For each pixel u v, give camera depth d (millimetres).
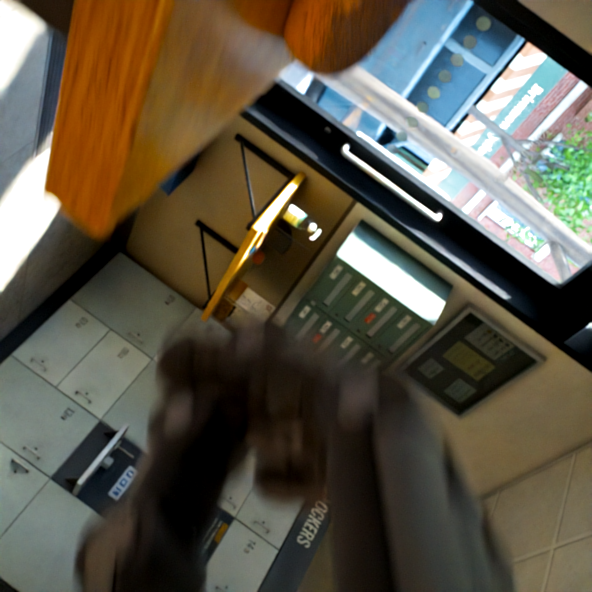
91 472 3029
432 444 106
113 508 152
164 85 236
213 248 3607
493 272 3008
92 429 3311
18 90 2069
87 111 241
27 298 3346
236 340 140
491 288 2946
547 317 2990
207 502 155
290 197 3004
